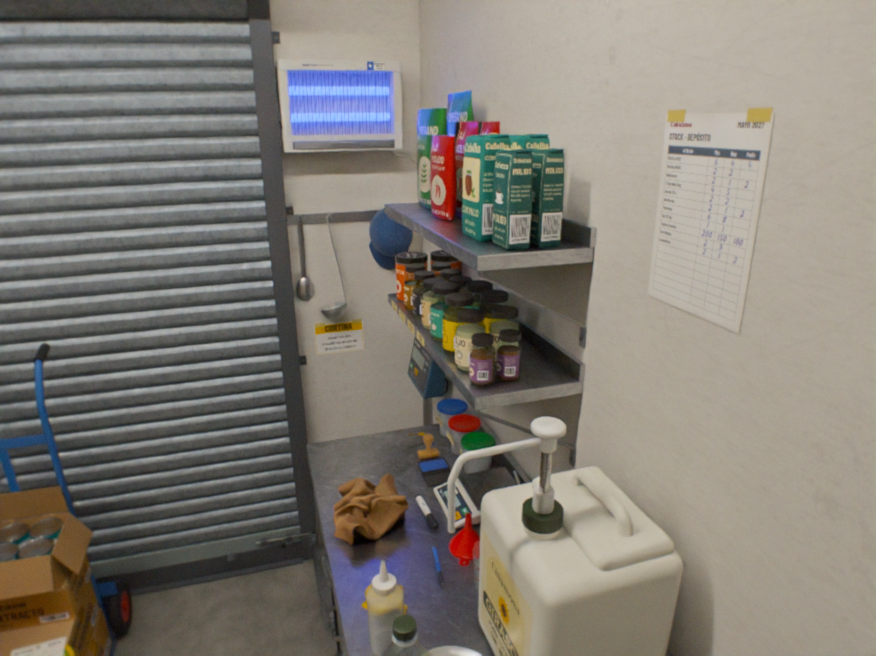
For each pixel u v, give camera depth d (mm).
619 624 859
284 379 2269
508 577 933
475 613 1168
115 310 2015
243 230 2061
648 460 1033
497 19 1435
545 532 897
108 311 2009
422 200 1652
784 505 749
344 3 1964
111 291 1993
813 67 641
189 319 2101
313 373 2363
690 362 901
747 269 770
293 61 1877
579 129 1135
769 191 722
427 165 1585
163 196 1945
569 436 1312
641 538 879
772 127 706
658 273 951
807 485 711
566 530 925
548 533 897
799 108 666
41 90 1742
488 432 1754
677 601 987
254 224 2071
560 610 809
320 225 2183
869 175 594
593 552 858
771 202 722
